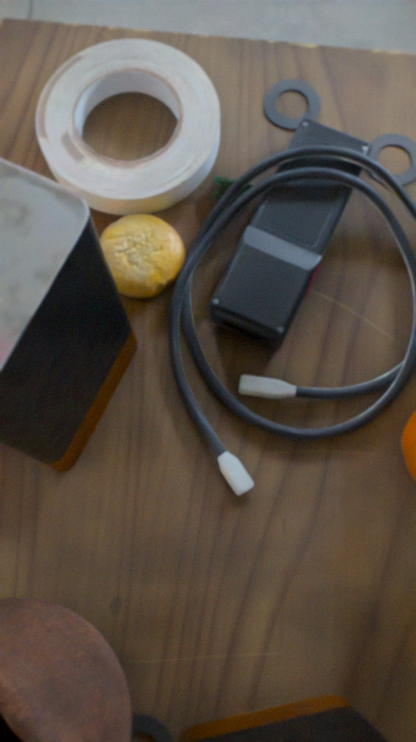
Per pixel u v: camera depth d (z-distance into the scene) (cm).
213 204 49.8
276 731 35.0
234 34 156.6
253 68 52.9
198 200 49.9
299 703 40.4
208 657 41.6
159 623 42.1
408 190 50.1
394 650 41.8
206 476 44.5
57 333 30.8
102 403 44.2
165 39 53.5
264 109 51.8
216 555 43.2
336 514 43.9
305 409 45.7
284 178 46.5
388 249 48.9
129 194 47.3
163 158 48.0
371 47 155.9
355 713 35.7
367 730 31.8
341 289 48.1
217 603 42.5
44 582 42.7
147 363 46.5
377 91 52.4
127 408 45.7
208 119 48.9
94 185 47.4
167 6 158.6
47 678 27.8
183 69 50.0
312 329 47.3
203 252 47.3
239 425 45.4
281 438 45.2
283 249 45.7
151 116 51.7
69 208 28.6
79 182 47.5
